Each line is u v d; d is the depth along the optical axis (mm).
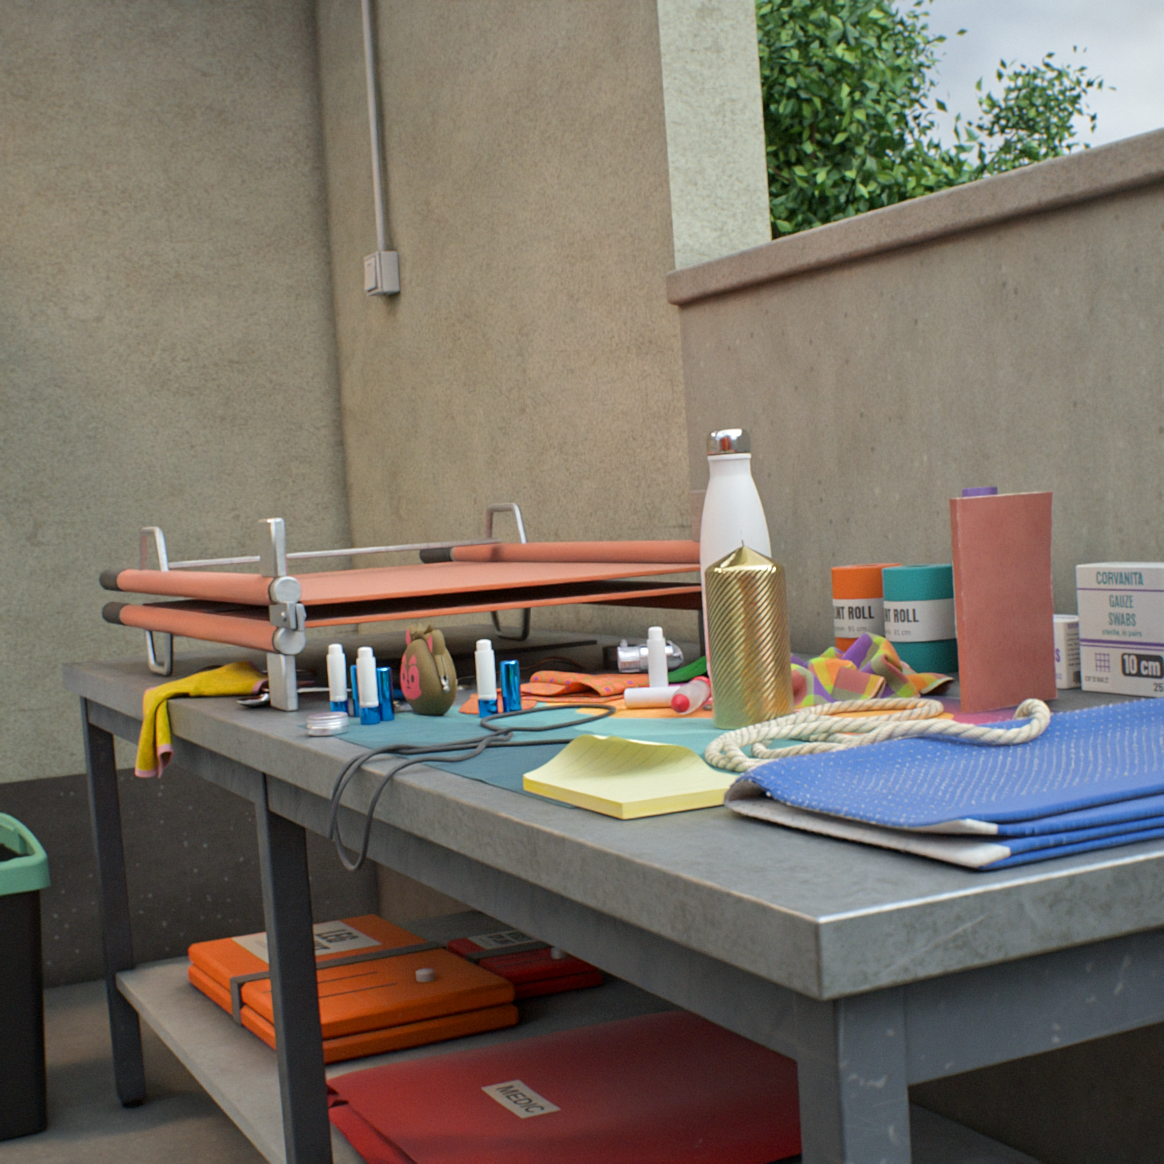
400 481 3482
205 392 3658
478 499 3127
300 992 1813
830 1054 863
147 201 3599
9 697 3507
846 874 915
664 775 1210
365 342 3602
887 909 843
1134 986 939
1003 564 1506
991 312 1826
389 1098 1958
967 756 1134
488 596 2127
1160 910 914
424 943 2569
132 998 2641
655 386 2501
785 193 24912
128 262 3586
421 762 1419
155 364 3614
